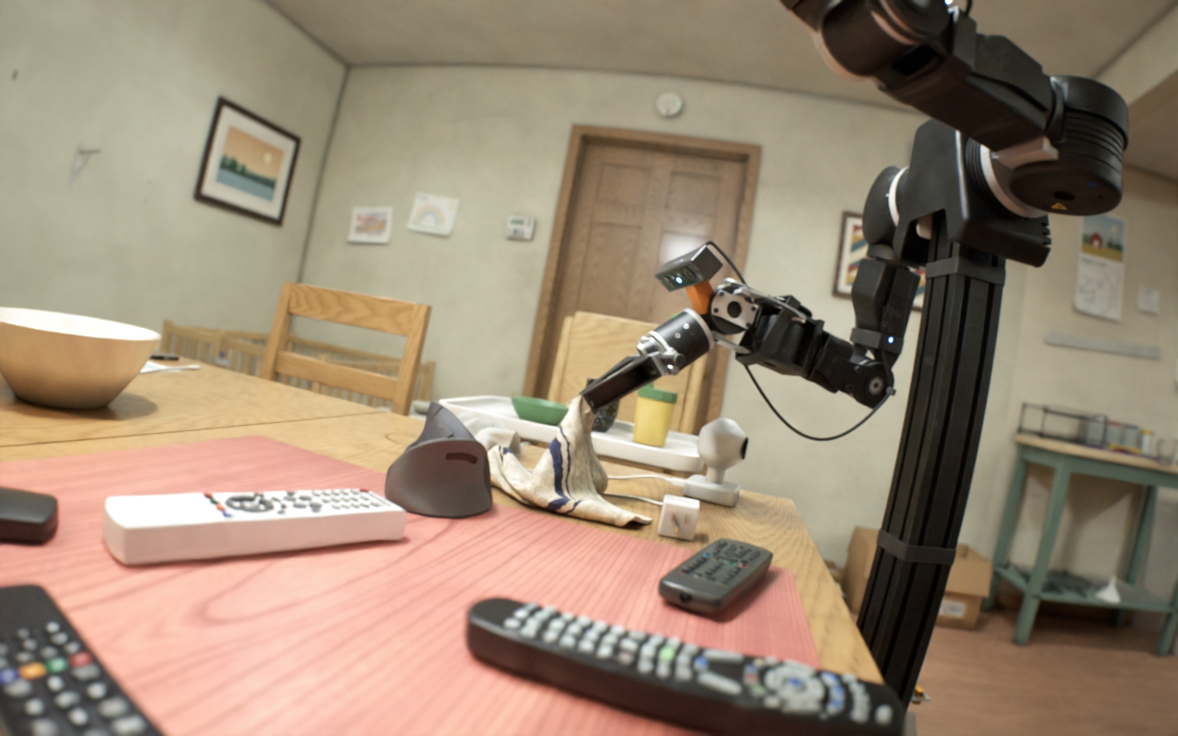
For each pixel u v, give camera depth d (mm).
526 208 3295
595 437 1011
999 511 2713
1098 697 1683
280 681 234
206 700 204
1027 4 1733
